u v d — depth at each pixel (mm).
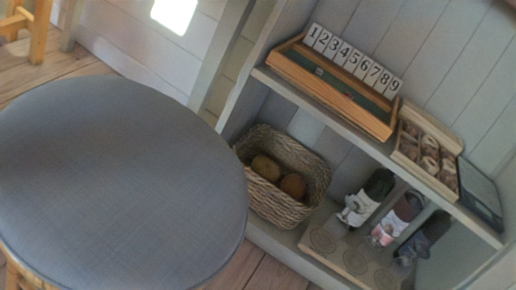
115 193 349
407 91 955
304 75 774
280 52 823
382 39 929
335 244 991
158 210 358
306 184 1134
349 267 944
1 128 334
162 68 1263
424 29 870
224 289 879
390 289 938
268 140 1136
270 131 1120
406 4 864
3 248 290
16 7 1114
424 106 951
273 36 778
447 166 776
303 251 959
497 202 807
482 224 726
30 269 269
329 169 1085
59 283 273
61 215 301
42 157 335
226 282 897
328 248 968
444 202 727
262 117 1169
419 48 896
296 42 914
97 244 299
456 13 816
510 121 854
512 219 725
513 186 801
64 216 302
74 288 276
